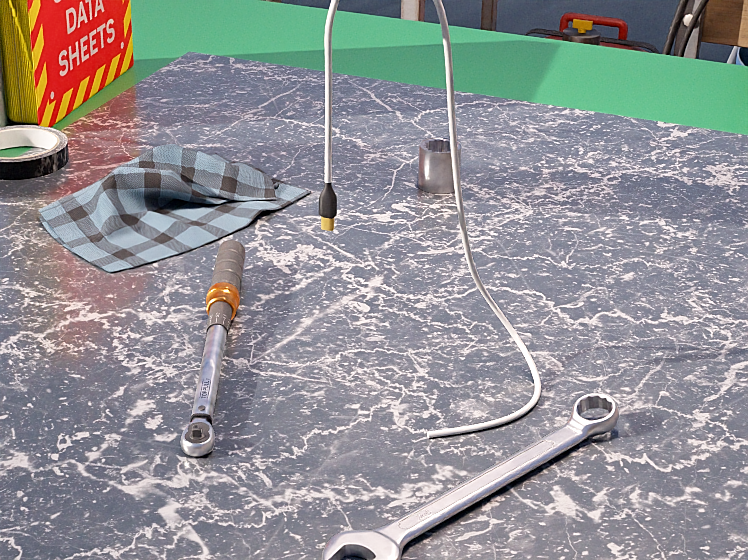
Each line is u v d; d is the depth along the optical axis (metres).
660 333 1.187
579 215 1.399
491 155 1.535
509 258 1.309
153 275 1.262
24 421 1.045
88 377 1.103
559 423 1.059
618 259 1.312
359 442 1.031
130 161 1.405
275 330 1.177
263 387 1.096
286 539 0.927
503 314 1.122
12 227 1.345
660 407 1.082
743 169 1.516
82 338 1.158
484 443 1.033
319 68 1.788
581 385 1.109
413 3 2.520
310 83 1.732
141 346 1.148
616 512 0.961
